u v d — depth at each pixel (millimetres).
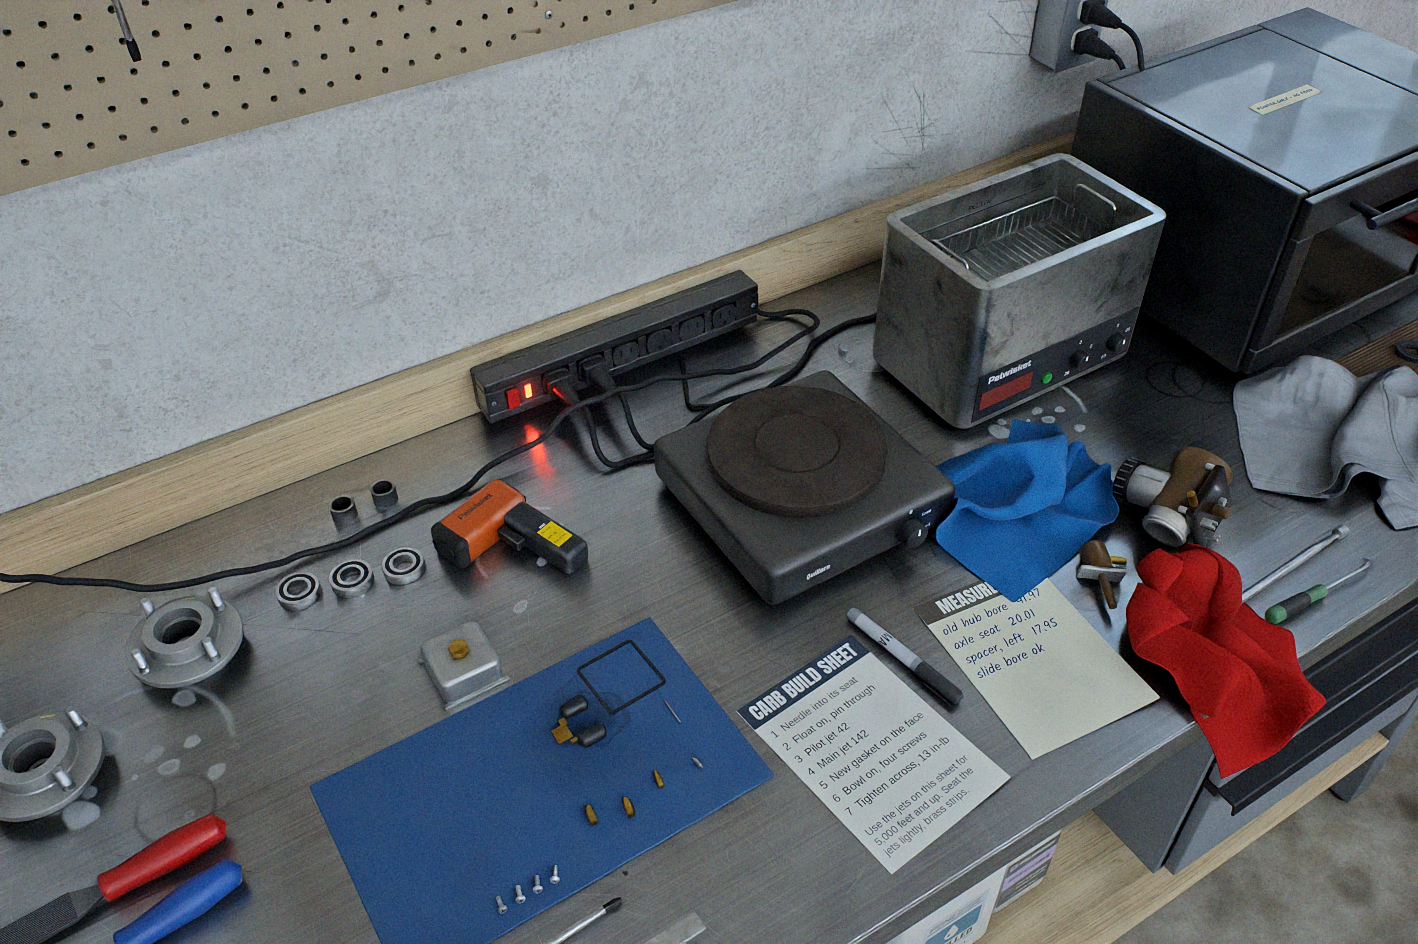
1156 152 1382
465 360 1333
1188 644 1102
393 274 1246
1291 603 1154
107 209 1052
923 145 1555
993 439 1347
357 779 1036
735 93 1344
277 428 1253
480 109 1188
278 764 1050
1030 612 1166
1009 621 1158
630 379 1430
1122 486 1244
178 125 1019
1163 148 1371
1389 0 1938
